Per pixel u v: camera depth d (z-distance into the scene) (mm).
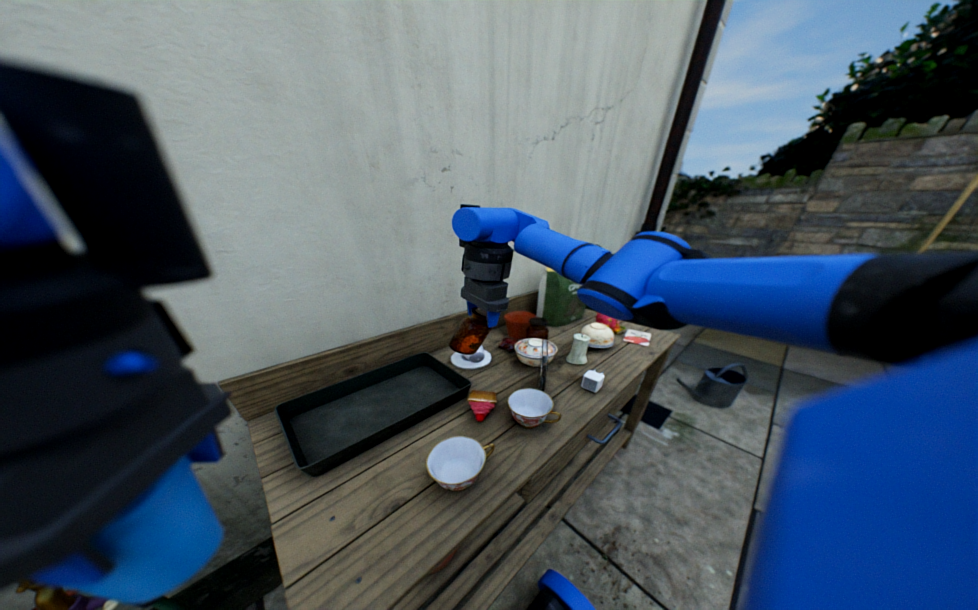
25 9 297
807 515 54
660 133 1348
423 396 668
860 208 2199
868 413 70
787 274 197
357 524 402
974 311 105
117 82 349
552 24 723
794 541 51
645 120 1210
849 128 2098
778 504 60
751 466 1276
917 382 71
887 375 79
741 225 2731
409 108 579
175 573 179
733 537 999
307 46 446
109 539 149
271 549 787
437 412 618
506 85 705
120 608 591
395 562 360
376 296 697
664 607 826
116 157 99
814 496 57
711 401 1638
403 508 424
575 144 968
